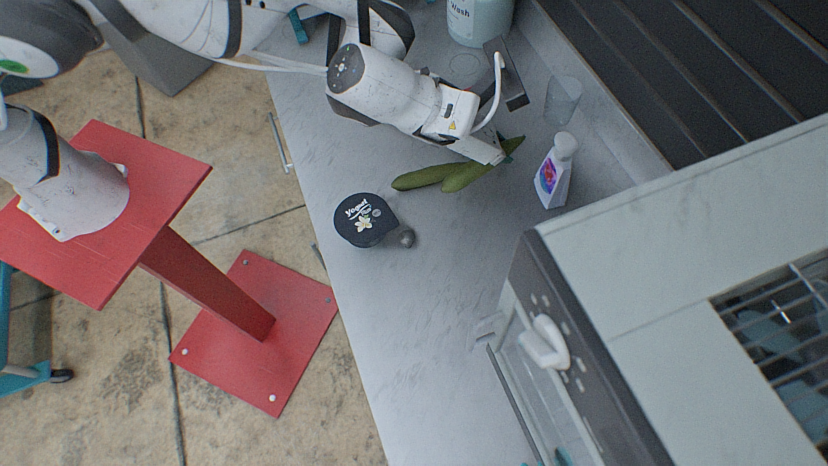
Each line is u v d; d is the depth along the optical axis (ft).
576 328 1.147
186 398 5.364
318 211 3.029
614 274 1.207
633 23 2.571
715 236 1.242
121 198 2.995
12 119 2.371
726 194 1.301
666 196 1.308
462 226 2.918
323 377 5.391
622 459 1.140
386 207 2.786
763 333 1.240
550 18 3.309
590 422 1.275
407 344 2.584
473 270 2.773
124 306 5.951
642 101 2.726
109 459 5.099
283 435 5.117
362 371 2.527
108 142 3.290
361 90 1.924
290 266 6.090
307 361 5.448
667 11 2.316
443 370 2.507
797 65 1.805
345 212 2.785
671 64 2.413
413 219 2.962
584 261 1.228
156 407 5.334
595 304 1.171
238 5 1.649
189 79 7.713
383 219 2.748
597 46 2.945
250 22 1.716
